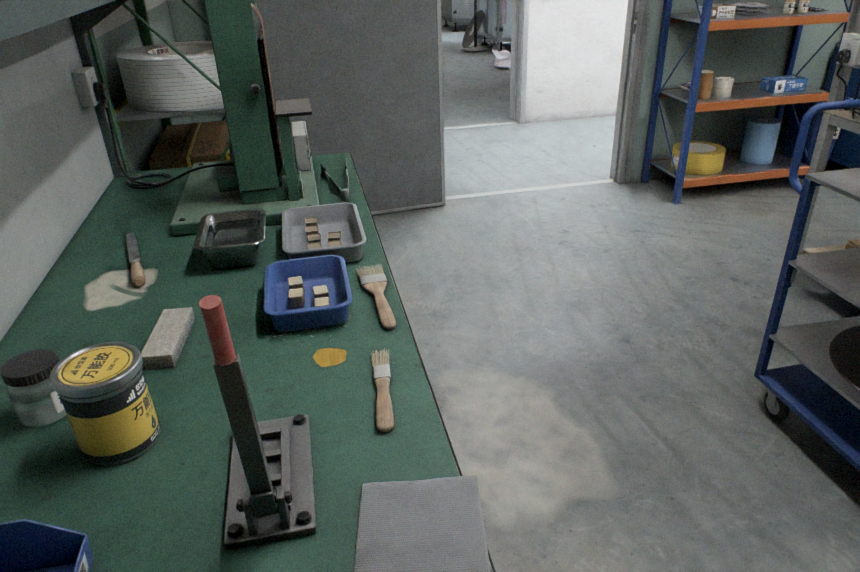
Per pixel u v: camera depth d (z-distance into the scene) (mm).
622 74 3923
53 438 884
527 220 3679
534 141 5065
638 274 3062
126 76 1935
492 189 4144
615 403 2234
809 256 1934
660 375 2366
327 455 838
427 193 3840
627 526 1773
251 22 1379
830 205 3731
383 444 853
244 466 655
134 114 1919
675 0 3685
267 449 834
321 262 1262
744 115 4121
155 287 1266
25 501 785
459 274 3121
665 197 3925
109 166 1843
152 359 1012
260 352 1054
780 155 4119
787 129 4162
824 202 3774
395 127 3601
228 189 1578
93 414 792
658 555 1688
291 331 1107
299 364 1020
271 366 1018
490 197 4019
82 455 853
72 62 1647
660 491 1879
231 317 1155
